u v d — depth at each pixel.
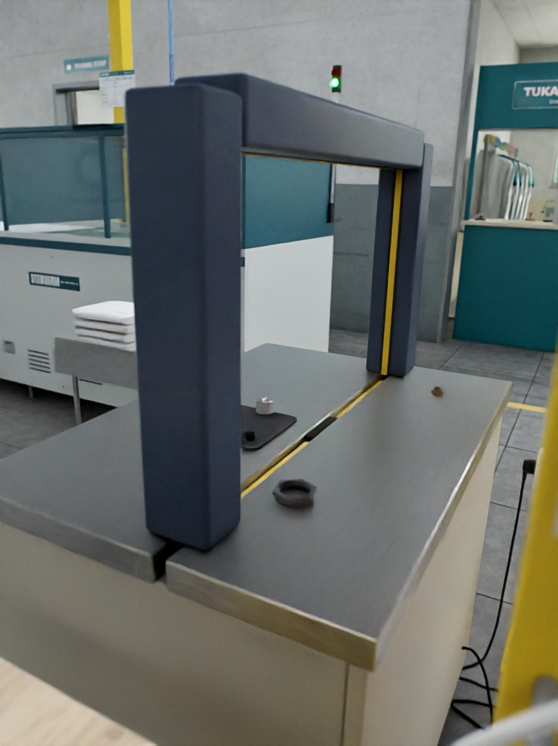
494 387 1.214
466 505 0.989
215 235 0.561
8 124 6.307
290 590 0.594
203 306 0.566
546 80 4.109
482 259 4.629
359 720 0.578
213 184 0.545
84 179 3.436
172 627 0.674
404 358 1.247
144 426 0.639
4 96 6.231
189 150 0.525
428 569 0.762
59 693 0.406
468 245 4.651
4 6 5.919
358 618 0.557
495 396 1.162
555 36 7.132
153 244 0.570
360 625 0.548
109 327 2.142
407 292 1.206
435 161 4.377
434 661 0.963
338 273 4.970
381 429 0.992
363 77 4.462
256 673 0.629
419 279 1.235
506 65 4.200
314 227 2.936
